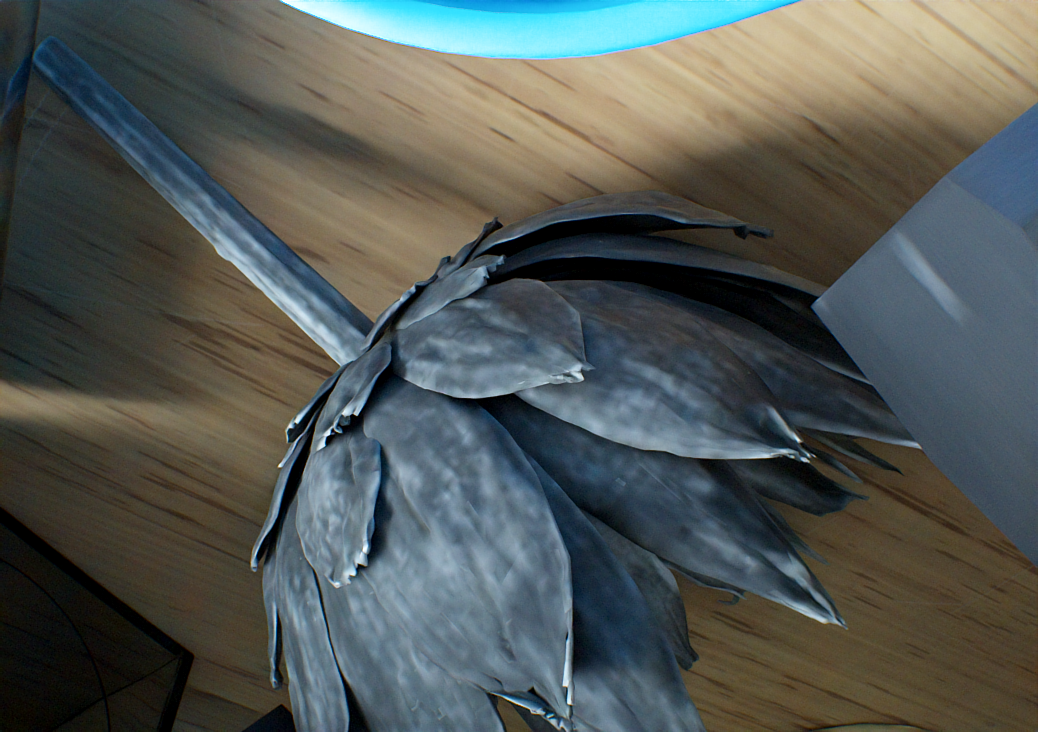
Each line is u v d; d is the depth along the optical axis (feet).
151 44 0.448
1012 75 0.441
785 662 0.662
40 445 0.580
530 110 0.462
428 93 0.459
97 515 0.609
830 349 0.434
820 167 0.471
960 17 0.428
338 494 0.331
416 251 0.504
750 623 0.641
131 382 0.553
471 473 0.309
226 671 0.684
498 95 0.458
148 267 0.512
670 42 0.442
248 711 0.708
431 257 0.505
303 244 0.503
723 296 0.437
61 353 0.543
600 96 0.457
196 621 0.657
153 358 0.543
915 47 0.437
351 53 0.449
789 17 0.433
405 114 0.465
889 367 0.222
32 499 0.604
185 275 0.515
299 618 0.350
